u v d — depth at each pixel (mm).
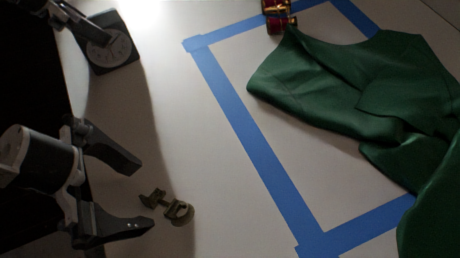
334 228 526
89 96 701
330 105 648
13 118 1784
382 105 626
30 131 404
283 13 778
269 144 615
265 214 545
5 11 2288
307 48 709
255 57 735
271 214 544
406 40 729
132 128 651
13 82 1926
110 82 719
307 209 545
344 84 677
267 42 758
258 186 572
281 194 562
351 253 505
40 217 1477
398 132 587
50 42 2093
